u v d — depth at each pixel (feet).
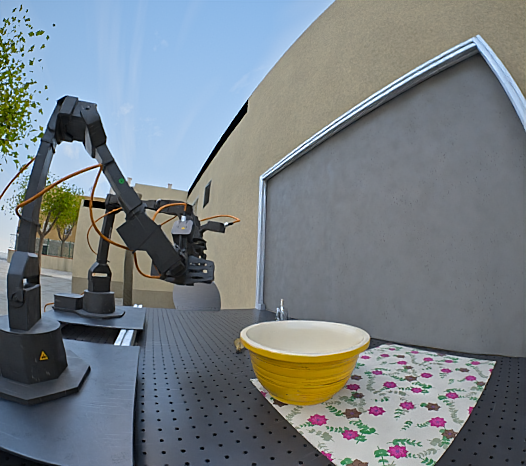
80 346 1.088
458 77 1.336
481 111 1.201
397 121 2.200
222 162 9.418
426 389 0.934
